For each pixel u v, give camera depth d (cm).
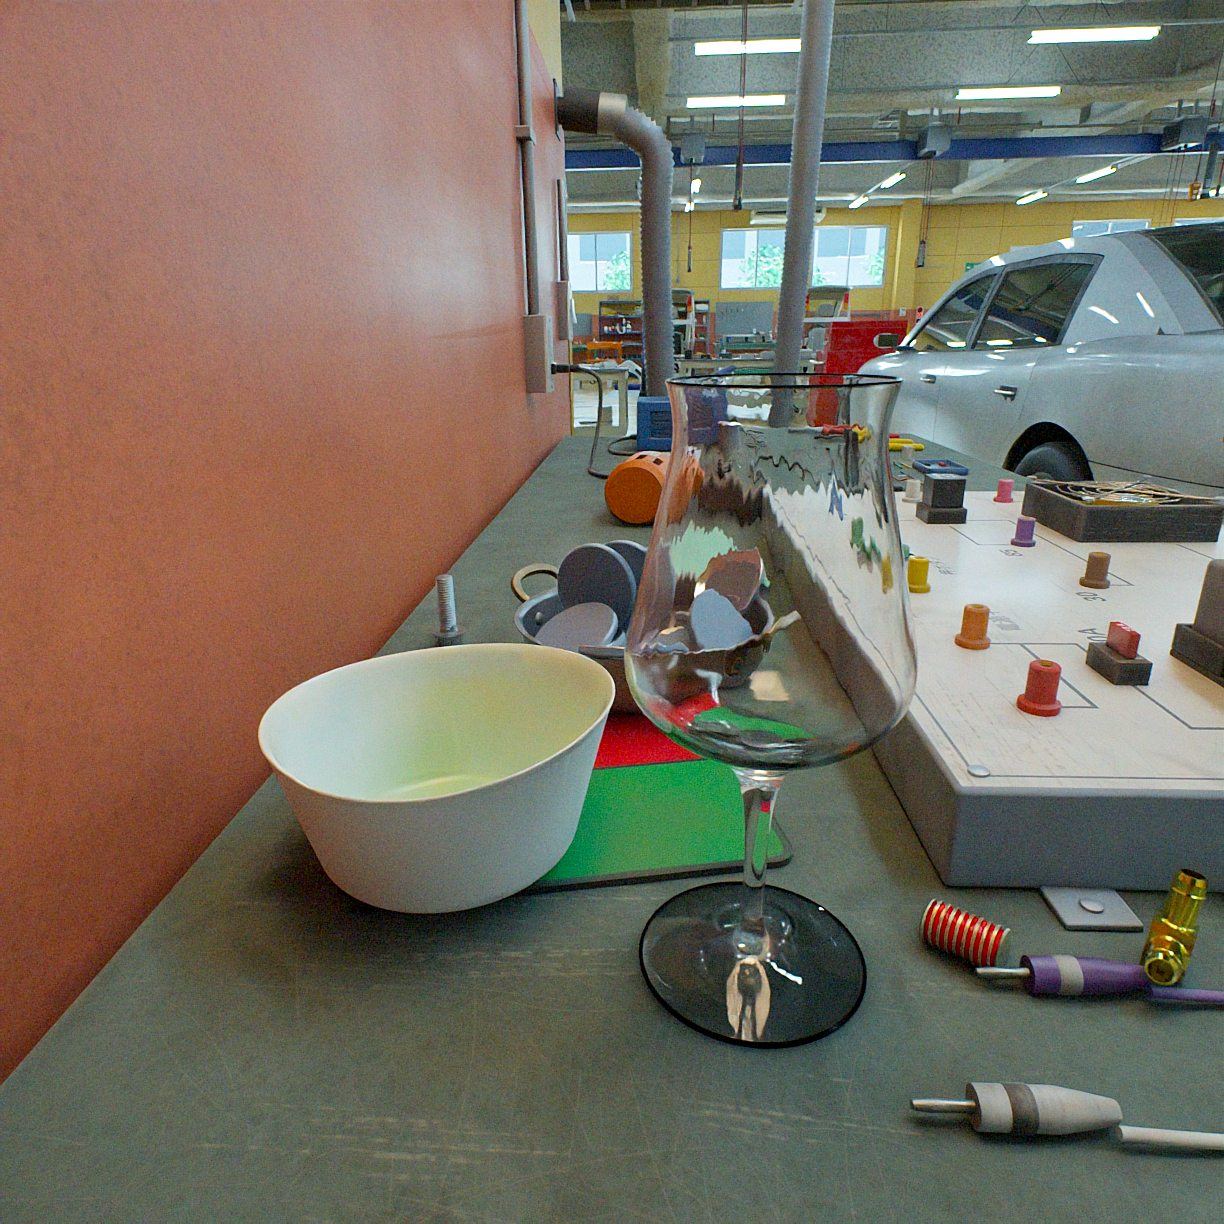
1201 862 30.6
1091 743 33.2
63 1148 21.9
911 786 35.5
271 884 32.4
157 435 33.6
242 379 40.5
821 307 1235.6
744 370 1789.7
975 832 30.7
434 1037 25.2
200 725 36.8
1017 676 39.7
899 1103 22.8
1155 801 29.8
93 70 29.7
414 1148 21.8
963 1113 22.5
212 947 29.1
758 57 1027.9
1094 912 29.7
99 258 30.0
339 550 53.1
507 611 64.3
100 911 30.2
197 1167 21.4
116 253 31.0
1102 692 37.8
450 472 82.1
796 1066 24.0
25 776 26.6
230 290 39.3
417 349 70.5
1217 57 917.7
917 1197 20.4
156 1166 21.4
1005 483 79.0
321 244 50.1
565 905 31.0
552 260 164.2
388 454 62.9
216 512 38.1
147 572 32.9
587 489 114.8
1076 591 52.4
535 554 81.0
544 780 28.5
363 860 28.0
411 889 28.6
